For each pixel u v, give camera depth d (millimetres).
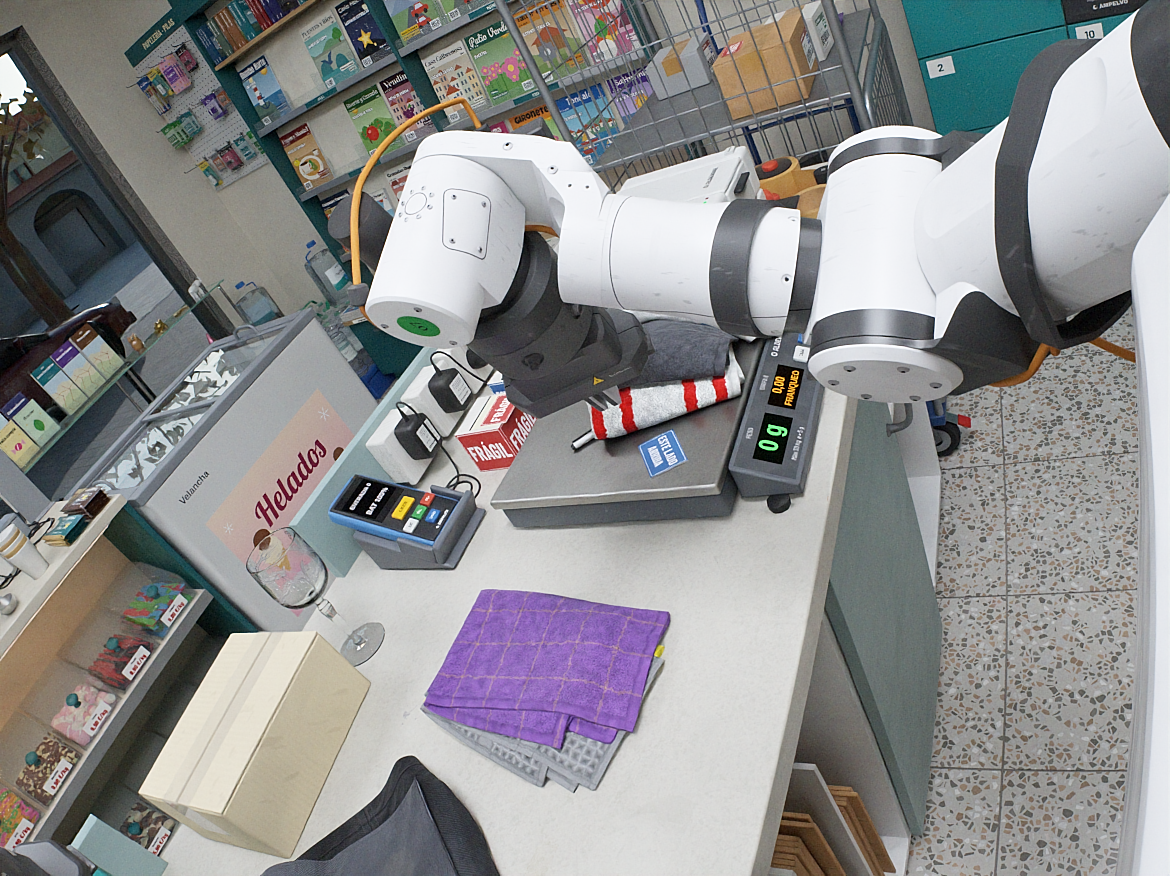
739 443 780
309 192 3314
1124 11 1633
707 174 1069
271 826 662
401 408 1093
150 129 3363
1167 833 52
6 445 2621
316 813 706
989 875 1149
